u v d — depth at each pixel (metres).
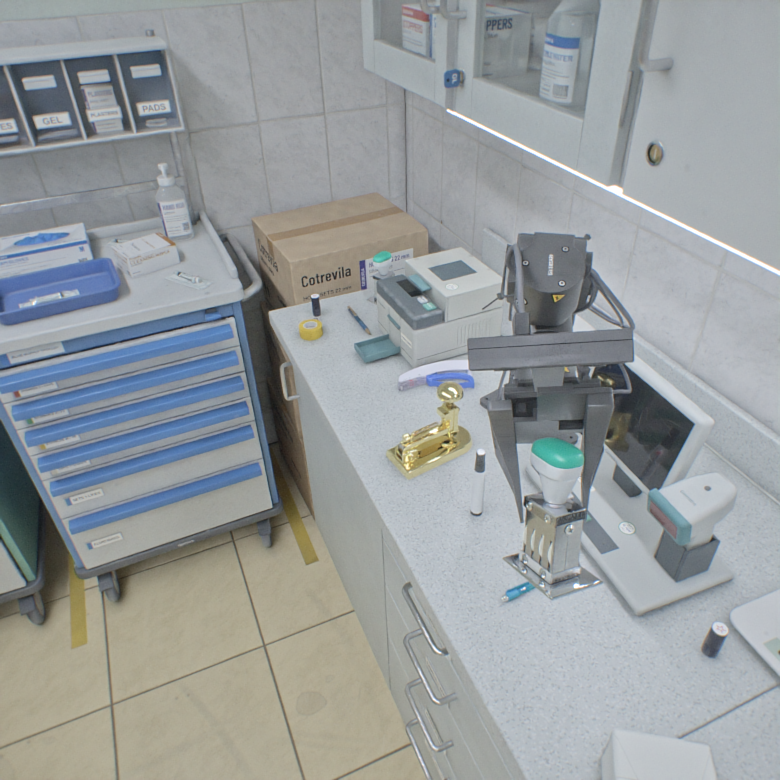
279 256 1.747
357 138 2.001
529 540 0.582
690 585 0.901
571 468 0.534
